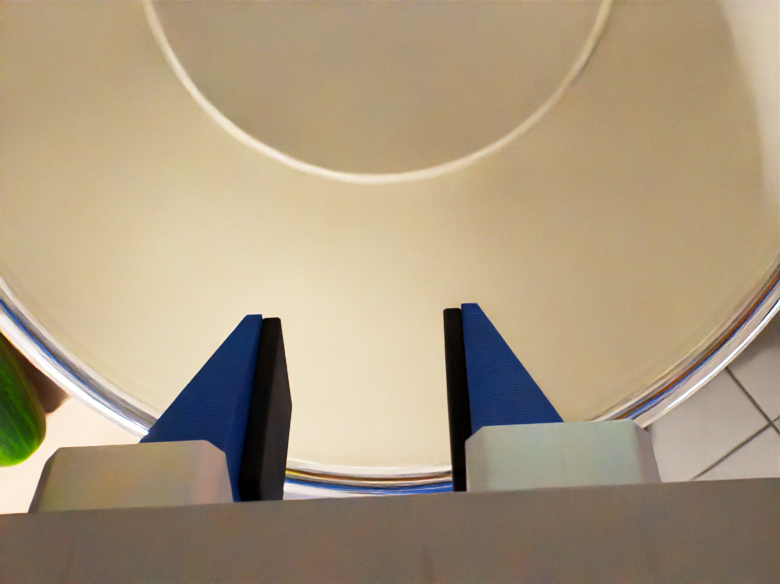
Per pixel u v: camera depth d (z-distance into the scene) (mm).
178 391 268
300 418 278
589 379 273
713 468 1383
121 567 77
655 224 313
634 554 75
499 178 442
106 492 96
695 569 74
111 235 310
